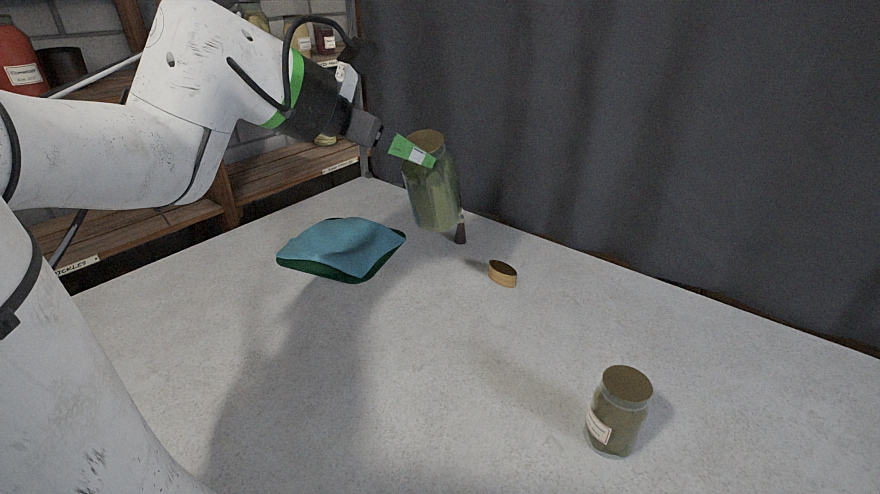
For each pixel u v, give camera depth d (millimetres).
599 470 668
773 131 841
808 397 788
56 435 140
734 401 778
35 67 971
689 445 705
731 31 809
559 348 881
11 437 127
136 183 418
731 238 967
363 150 1524
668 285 1061
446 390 790
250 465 668
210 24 451
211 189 1375
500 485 647
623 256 1145
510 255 1162
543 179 1178
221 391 782
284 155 1745
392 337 901
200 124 477
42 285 139
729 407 768
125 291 1015
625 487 647
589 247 1183
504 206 1304
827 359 866
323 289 1031
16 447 129
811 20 745
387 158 1497
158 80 452
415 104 1359
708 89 865
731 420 745
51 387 137
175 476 218
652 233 1049
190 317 944
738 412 759
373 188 1499
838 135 780
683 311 981
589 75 993
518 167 1202
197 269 1091
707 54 843
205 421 731
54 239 1200
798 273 906
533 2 1001
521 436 715
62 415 142
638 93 961
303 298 1002
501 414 749
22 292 128
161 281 1048
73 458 148
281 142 1828
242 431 716
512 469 668
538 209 1225
